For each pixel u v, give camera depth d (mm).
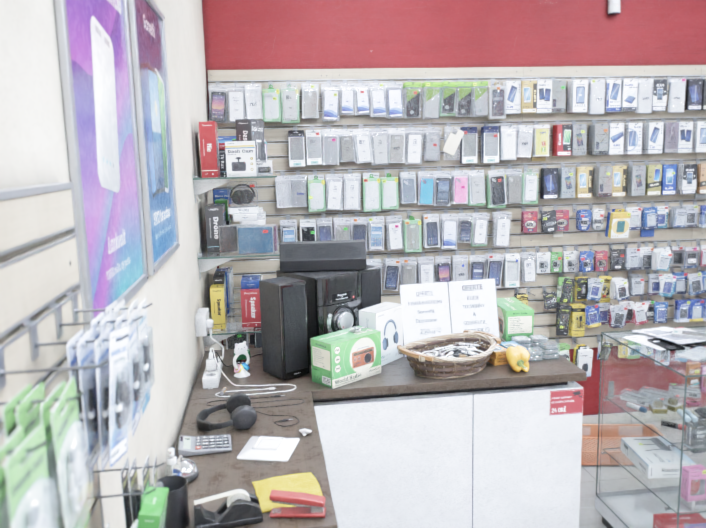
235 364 2579
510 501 2603
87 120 1171
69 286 977
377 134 3979
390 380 2506
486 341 2696
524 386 2576
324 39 3875
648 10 4090
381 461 2509
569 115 4110
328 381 2444
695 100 4096
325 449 2473
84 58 1170
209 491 1707
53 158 994
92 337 860
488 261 4105
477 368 2550
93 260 1169
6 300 742
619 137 4072
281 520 1563
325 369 2448
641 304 4206
